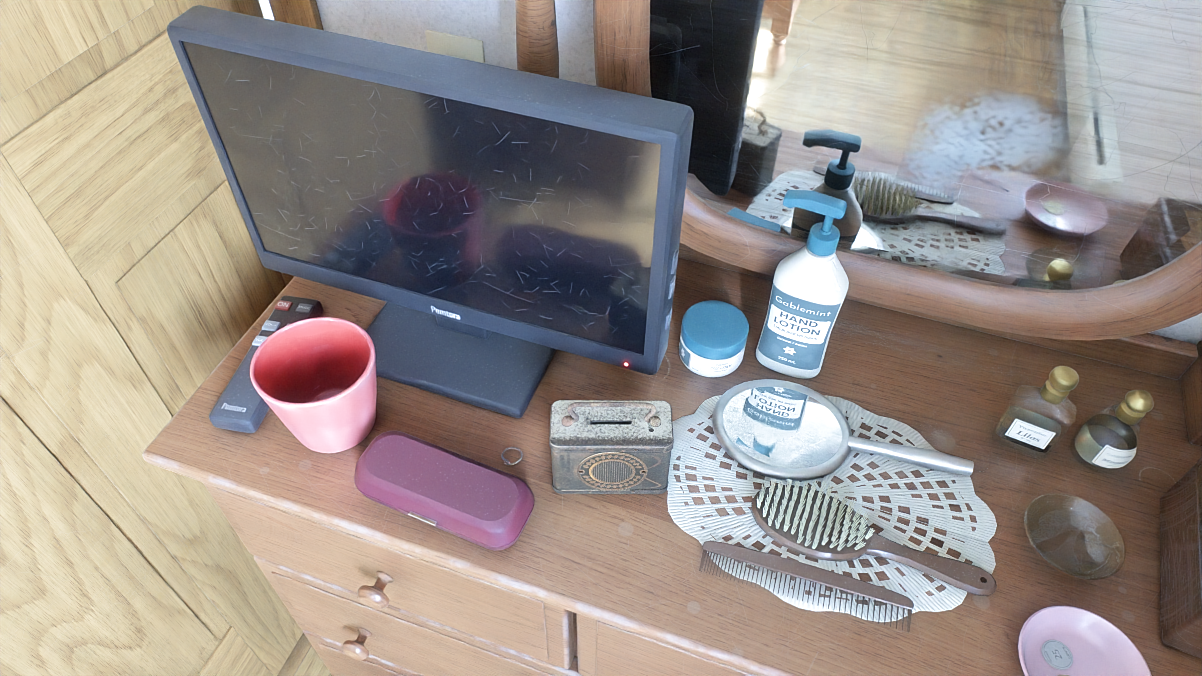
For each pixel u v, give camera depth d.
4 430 0.772
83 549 0.906
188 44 0.668
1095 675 0.649
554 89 0.606
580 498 0.752
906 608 0.683
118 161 0.815
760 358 0.855
